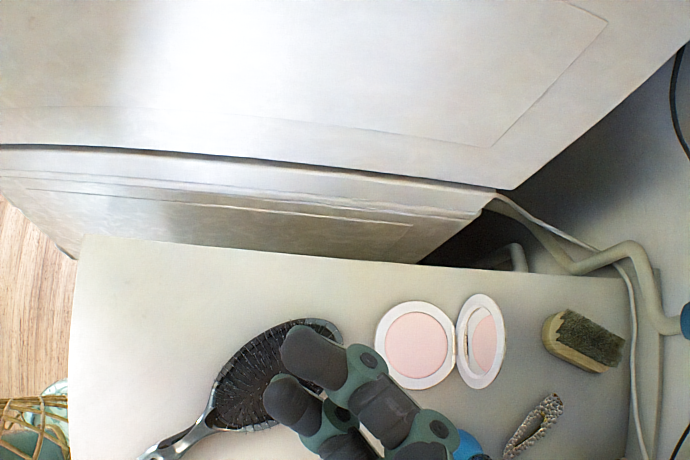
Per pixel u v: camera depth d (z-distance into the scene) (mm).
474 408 395
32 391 1044
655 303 368
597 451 402
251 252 400
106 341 350
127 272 372
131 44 218
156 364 354
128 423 332
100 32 204
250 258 398
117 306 361
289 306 392
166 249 385
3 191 419
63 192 423
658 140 441
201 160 364
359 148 336
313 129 312
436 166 358
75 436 315
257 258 399
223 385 348
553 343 413
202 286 382
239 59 238
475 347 376
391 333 393
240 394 343
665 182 430
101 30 203
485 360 358
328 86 262
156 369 353
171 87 261
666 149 427
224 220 492
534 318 434
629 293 457
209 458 339
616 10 175
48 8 173
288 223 494
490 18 199
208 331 372
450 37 216
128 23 201
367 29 214
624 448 408
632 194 492
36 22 181
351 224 490
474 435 387
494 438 389
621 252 440
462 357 393
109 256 372
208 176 389
